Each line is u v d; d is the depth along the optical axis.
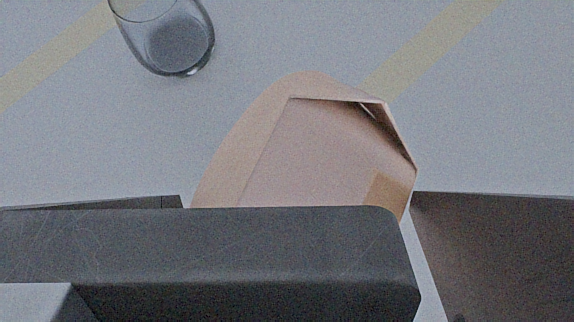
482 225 0.081
